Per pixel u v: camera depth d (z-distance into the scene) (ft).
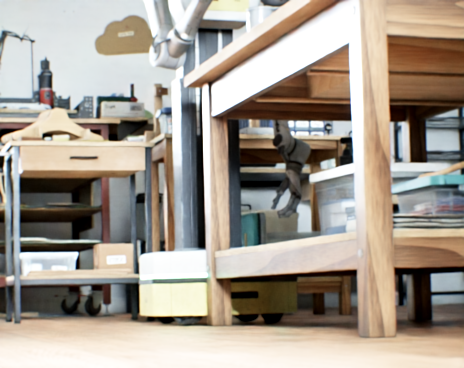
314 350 7.763
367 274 9.539
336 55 11.208
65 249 23.804
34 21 26.533
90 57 26.791
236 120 15.652
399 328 11.667
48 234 26.246
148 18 27.200
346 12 10.069
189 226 15.375
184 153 15.433
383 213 9.609
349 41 10.017
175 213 15.655
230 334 11.114
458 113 28.848
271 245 11.989
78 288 25.220
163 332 12.094
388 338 9.363
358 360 6.538
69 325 15.672
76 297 25.205
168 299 14.498
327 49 10.498
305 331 11.478
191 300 14.351
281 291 14.725
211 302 13.982
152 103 27.070
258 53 12.401
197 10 13.902
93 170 17.769
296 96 12.998
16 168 17.408
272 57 11.961
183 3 15.005
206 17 15.007
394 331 9.554
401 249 9.666
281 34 11.636
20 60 26.387
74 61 26.692
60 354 7.901
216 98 13.935
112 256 18.325
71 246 22.421
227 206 14.101
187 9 14.043
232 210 15.544
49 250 24.160
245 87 12.838
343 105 14.661
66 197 26.411
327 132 27.952
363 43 9.680
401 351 7.362
